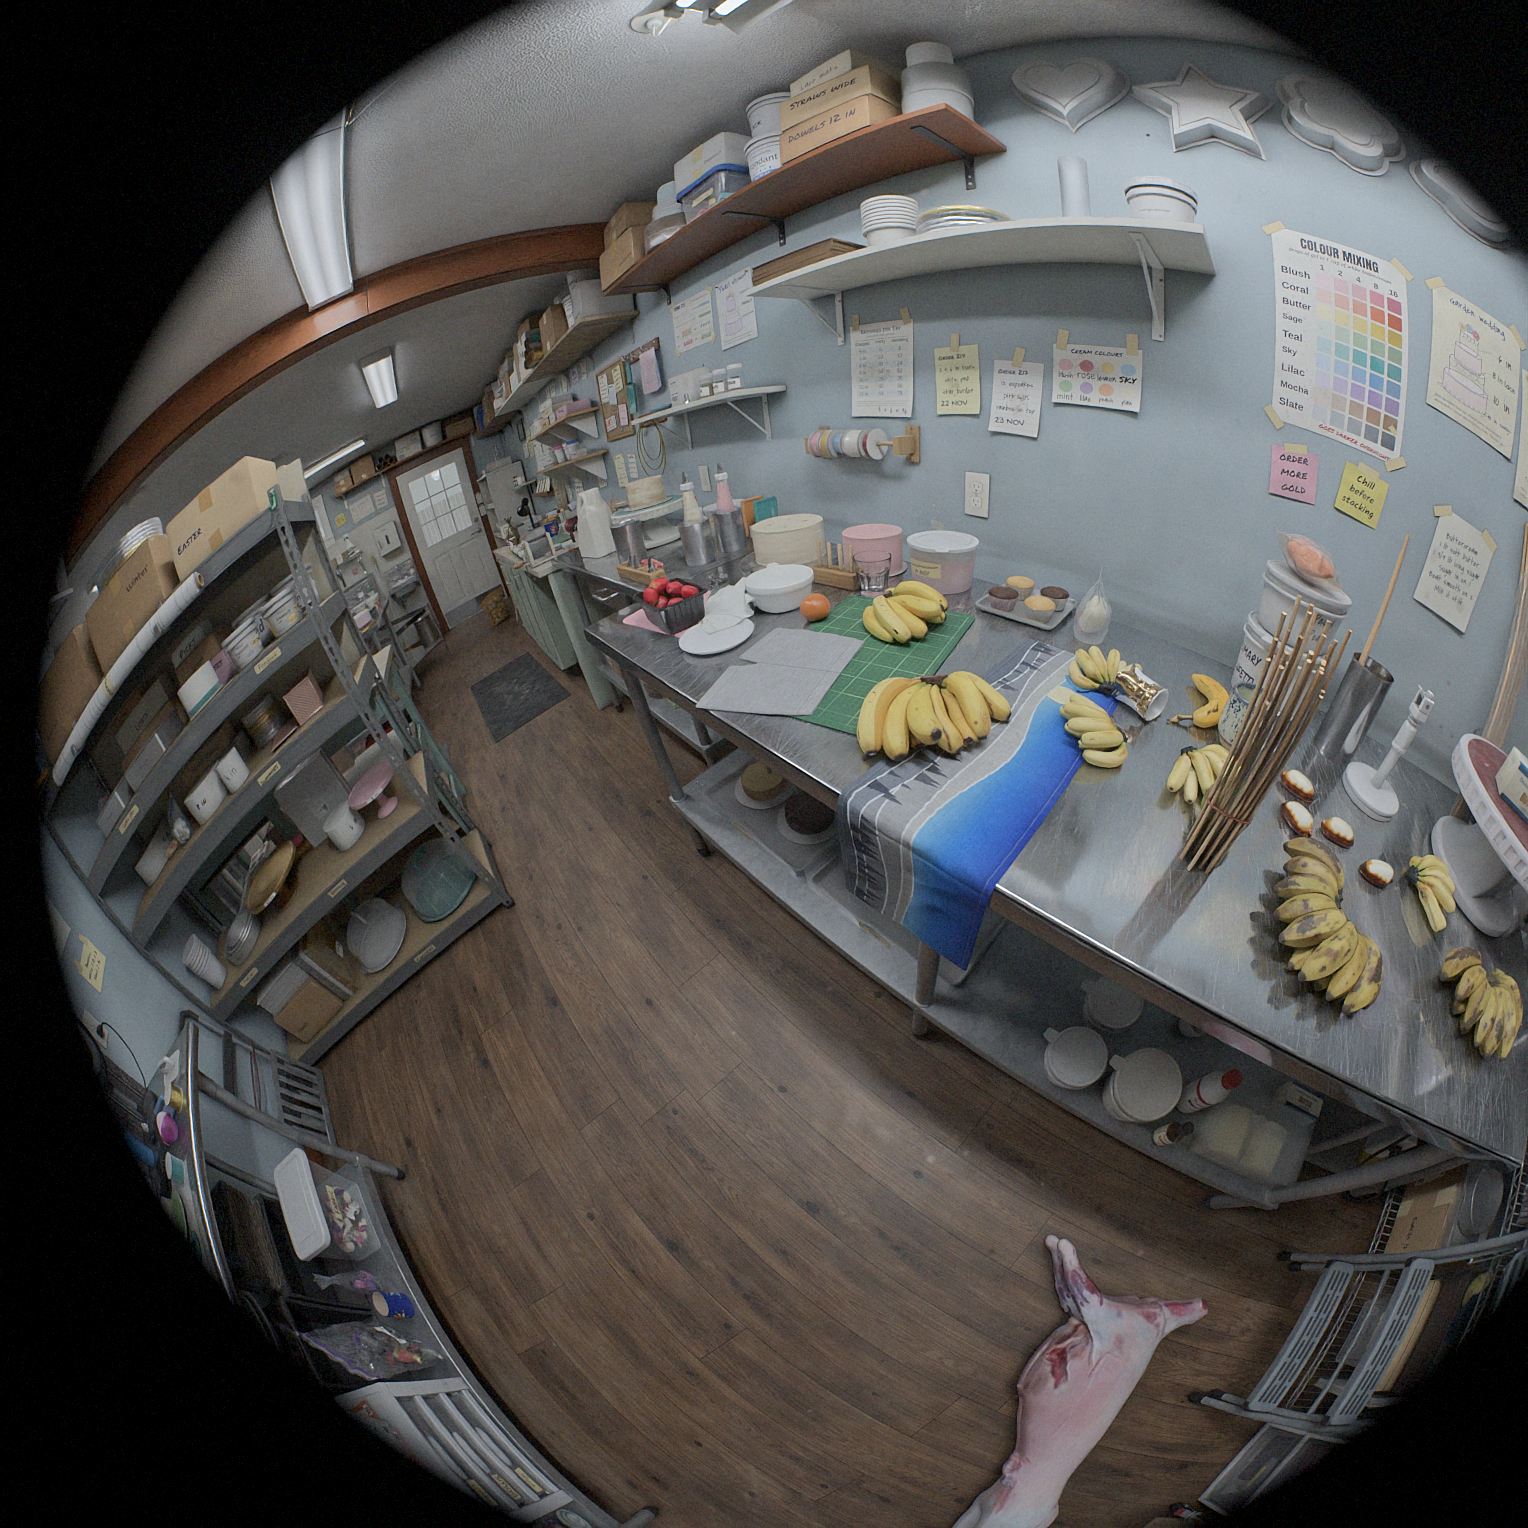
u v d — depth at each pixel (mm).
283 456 1011
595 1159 866
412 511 3216
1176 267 440
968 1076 1075
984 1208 799
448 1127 818
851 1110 1025
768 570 1063
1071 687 748
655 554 1548
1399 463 371
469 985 1223
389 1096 819
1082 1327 440
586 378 1910
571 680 2787
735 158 552
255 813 762
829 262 678
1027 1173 854
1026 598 930
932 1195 839
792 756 655
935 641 875
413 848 1505
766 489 1571
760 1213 808
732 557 1391
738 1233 761
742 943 1416
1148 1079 689
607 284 1042
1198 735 644
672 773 1414
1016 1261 676
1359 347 298
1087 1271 615
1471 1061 159
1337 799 513
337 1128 621
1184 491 748
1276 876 440
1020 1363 442
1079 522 955
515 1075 1013
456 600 4134
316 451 1396
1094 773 597
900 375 995
